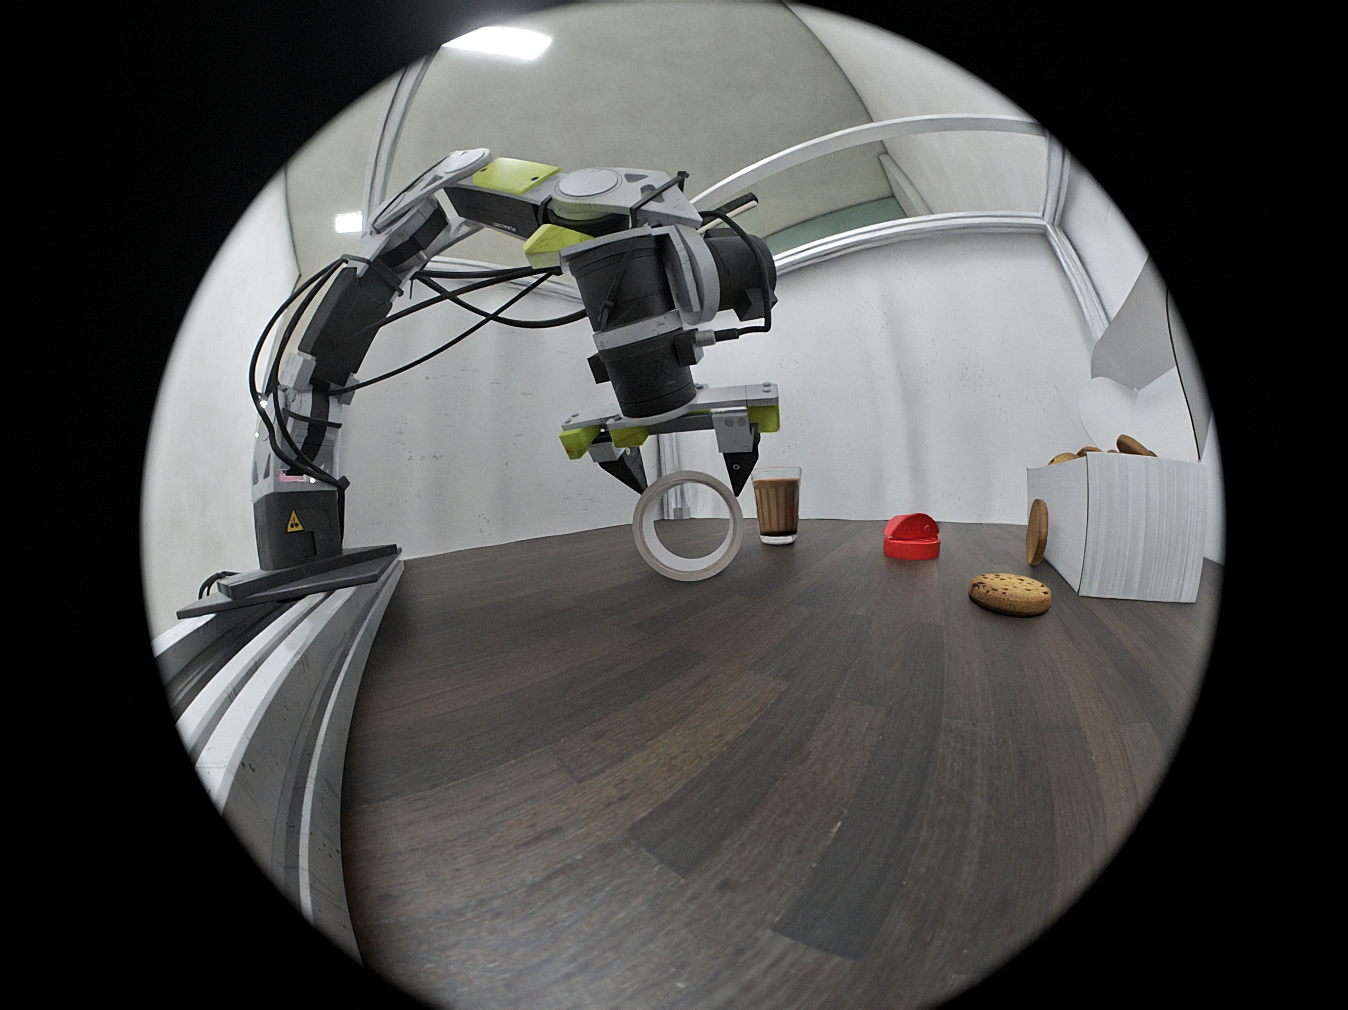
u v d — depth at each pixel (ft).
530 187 0.326
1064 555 0.385
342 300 0.277
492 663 0.410
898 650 0.364
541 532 2.310
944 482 1.567
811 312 1.967
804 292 1.951
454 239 0.465
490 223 0.452
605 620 0.603
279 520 0.289
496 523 1.996
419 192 0.231
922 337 1.441
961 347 1.260
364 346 0.443
